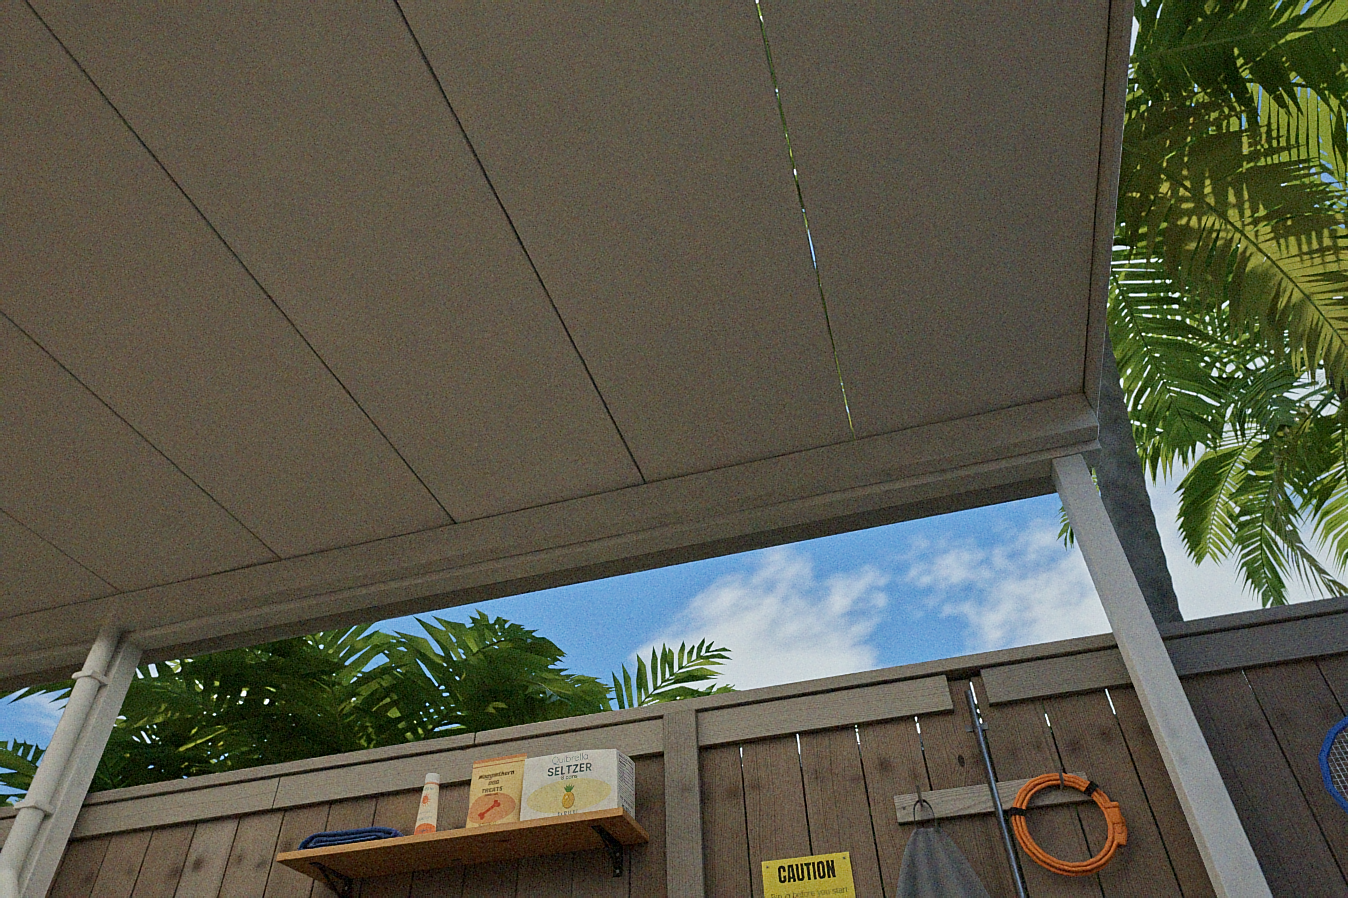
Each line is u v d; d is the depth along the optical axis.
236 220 1.918
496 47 1.653
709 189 1.891
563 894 2.138
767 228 1.969
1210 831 1.729
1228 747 1.927
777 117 1.772
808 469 2.484
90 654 2.844
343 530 2.768
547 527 2.628
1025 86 1.738
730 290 2.097
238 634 3.199
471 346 2.208
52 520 2.690
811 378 2.323
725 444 2.511
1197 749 1.825
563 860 2.190
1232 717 1.962
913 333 2.215
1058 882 1.860
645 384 2.324
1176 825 1.864
